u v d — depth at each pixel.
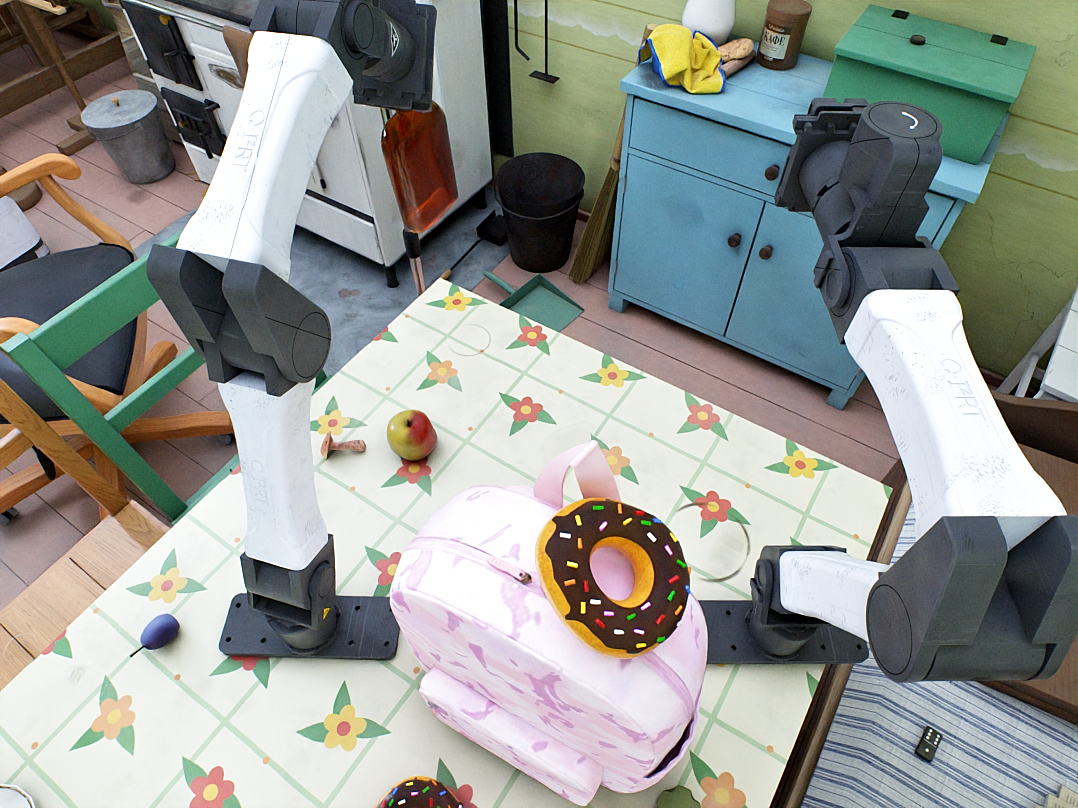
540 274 2.146
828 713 1.059
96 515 1.686
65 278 1.438
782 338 1.806
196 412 1.748
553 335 1.024
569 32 1.918
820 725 1.048
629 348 2.019
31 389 1.287
